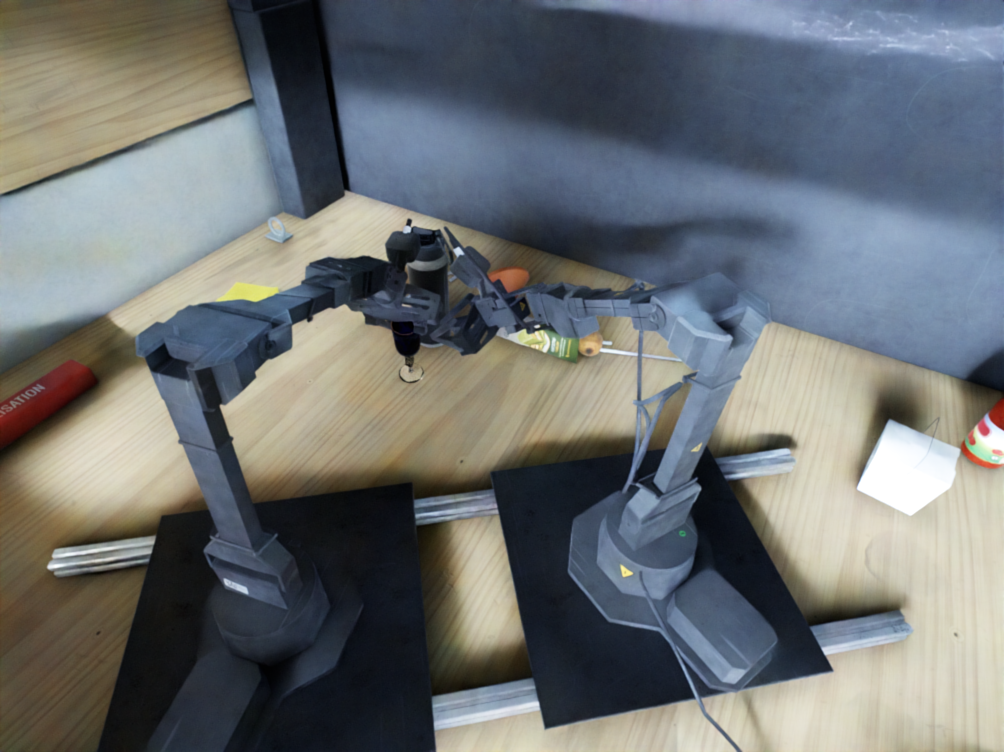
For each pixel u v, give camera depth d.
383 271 0.800
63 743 0.701
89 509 0.936
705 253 1.309
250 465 1.005
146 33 1.165
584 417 1.101
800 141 1.085
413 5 1.298
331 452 1.029
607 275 1.450
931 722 0.736
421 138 1.503
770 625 0.729
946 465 0.897
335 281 0.707
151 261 1.357
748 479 1.004
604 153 1.285
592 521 0.884
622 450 1.045
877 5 0.921
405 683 0.722
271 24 1.309
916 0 0.896
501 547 0.901
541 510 0.907
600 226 1.399
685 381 0.585
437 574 0.867
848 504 0.971
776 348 1.259
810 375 1.198
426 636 0.801
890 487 0.948
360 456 1.024
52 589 0.839
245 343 0.508
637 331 1.292
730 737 0.686
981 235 1.035
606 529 0.794
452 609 0.829
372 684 0.720
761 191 1.172
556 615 0.787
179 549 0.847
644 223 1.338
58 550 0.849
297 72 1.417
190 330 0.524
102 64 1.116
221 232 1.499
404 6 1.310
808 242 1.186
